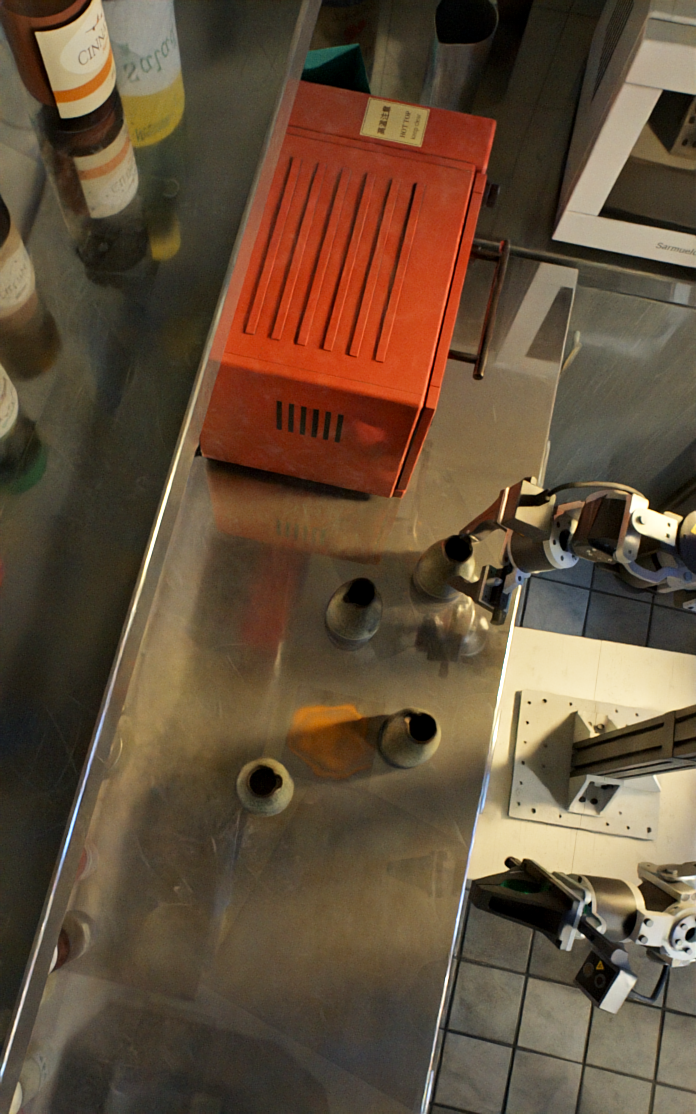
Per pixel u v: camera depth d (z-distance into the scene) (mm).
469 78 986
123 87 362
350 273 771
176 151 355
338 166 797
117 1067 836
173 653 927
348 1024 846
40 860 293
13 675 307
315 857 881
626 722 1234
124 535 318
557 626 1768
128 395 331
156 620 934
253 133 357
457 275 777
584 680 1257
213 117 359
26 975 285
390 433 804
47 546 317
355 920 868
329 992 852
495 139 1072
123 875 876
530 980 1617
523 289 1026
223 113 359
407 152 800
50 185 351
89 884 874
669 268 1033
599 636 1764
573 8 1114
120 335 337
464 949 1629
